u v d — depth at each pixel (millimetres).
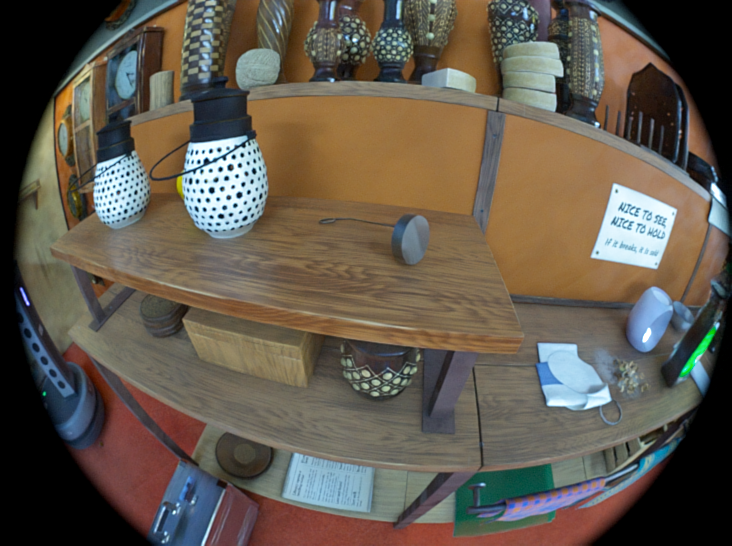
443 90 358
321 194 466
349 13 419
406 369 300
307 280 241
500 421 302
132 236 291
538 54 311
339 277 248
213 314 334
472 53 551
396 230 248
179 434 875
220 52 411
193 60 376
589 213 409
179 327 397
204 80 410
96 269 235
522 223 441
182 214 353
